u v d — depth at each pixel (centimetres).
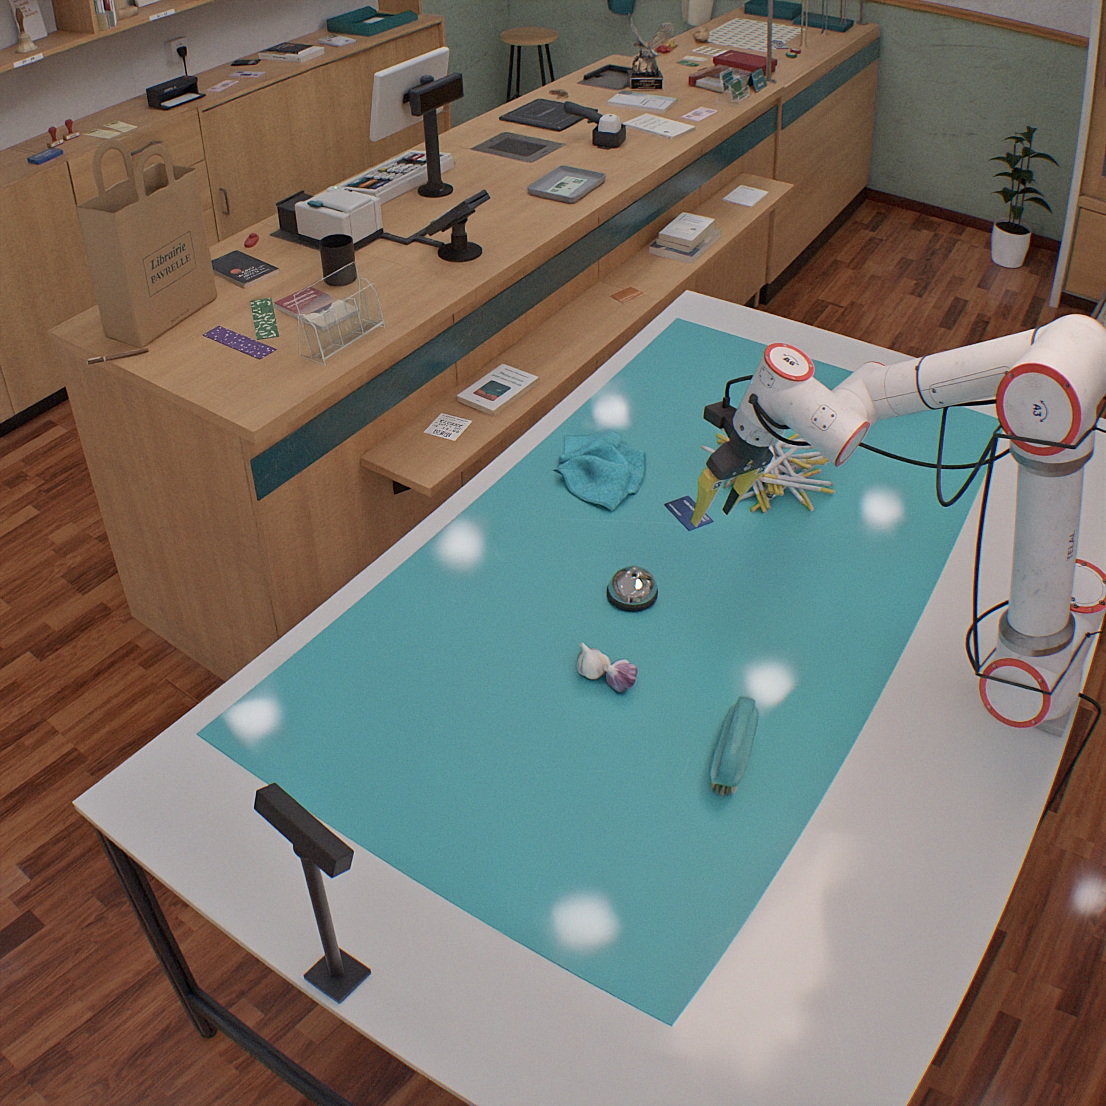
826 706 145.4
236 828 140.9
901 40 443.6
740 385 220.6
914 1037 96.9
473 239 274.0
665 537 183.3
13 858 229.1
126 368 235.8
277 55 450.2
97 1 377.3
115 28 380.5
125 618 299.9
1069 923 171.7
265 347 237.0
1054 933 171.0
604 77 383.2
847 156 448.1
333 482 237.9
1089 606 122.9
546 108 354.6
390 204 298.4
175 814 143.7
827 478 190.8
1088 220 362.4
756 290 402.7
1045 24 388.2
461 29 569.0
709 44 423.0
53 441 381.9
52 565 322.6
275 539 228.8
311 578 242.2
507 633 168.5
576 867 129.2
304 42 473.9
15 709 271.6
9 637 296.0
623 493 192.1
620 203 299.1
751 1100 95.6
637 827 133.2
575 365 265.2
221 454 222.5
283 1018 190.3
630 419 214.8
